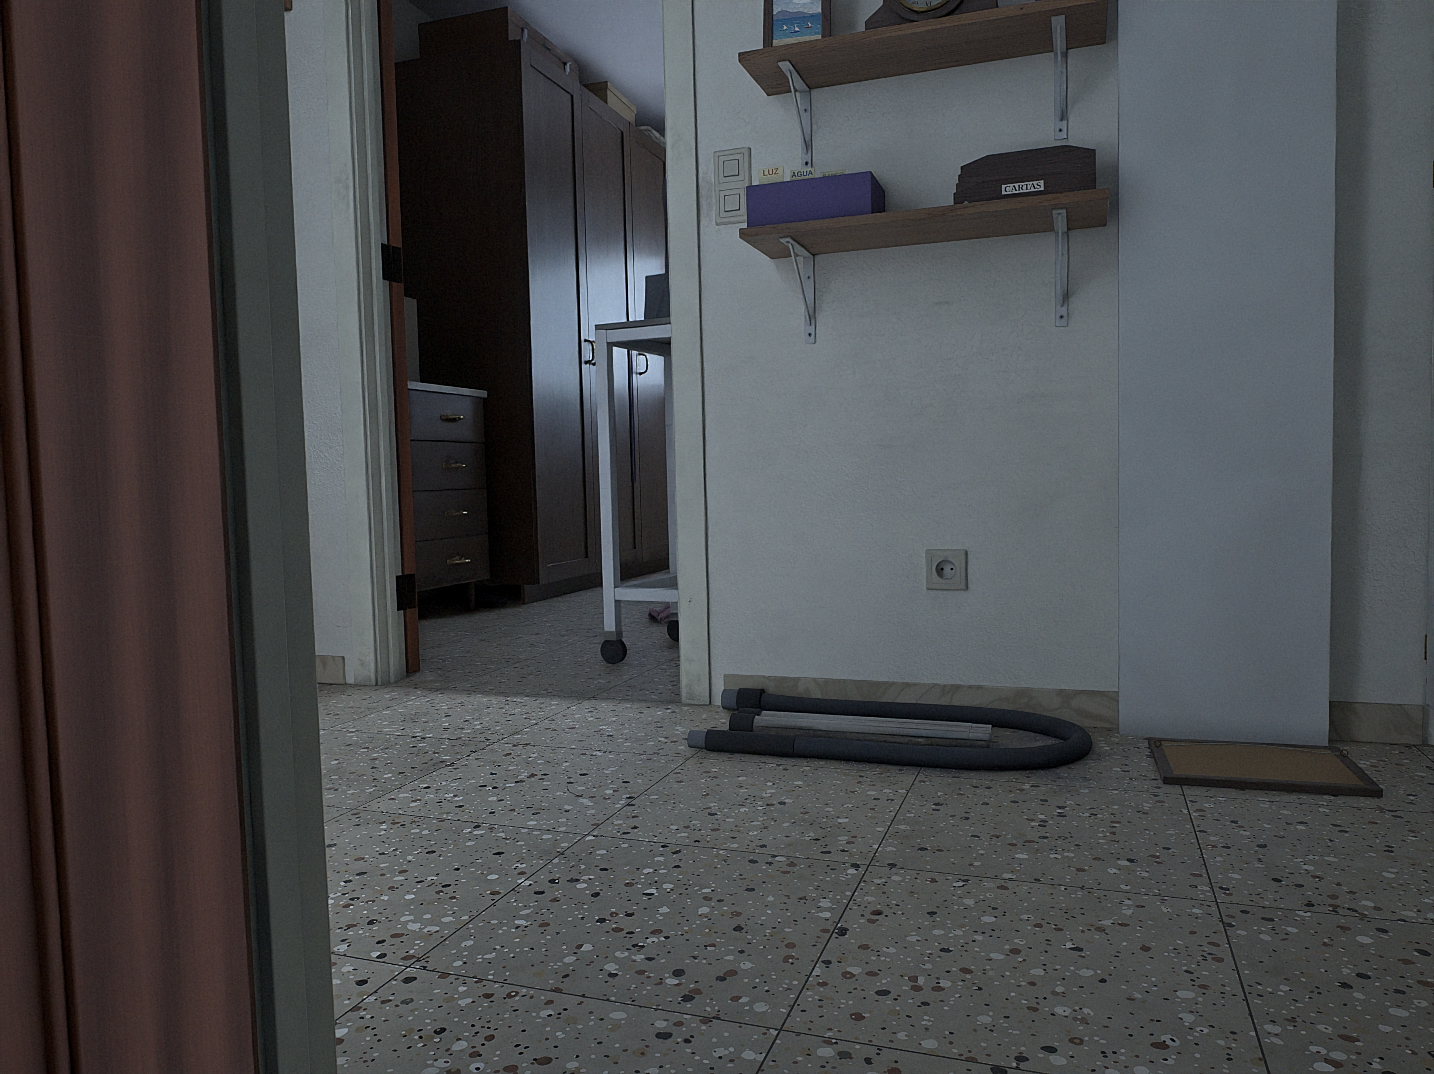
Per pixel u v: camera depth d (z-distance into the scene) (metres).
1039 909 1.140
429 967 1.039
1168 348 1.798
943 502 2.008
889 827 1.416
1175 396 1.800
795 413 2.098
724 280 2.131
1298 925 1.083
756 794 1.577
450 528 3.684
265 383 0.624
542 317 4.061
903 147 1.988
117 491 0.490
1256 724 1.791
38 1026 0.461
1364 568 1.770
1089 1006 0.932
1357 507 1.768
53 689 0.459
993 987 0.971
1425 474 1.730
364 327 2.445
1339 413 1.767
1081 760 1.715
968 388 1.977
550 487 4.120
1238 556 1.783
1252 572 1.777
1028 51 1.876
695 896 1.200
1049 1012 0.924
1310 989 0.951
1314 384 1.725
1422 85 1.694
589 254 4.432
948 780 1.623
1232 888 1.183
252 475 0.614
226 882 0.555
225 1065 0.553
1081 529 1.925
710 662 2.199
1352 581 1.778
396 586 2.556
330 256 2.465
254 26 0.616
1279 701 1.776
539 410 4.022
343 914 1.173
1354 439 1.762
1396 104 1.708
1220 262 1.761
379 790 1.644
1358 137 1.730
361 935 1.117
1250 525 1.773
